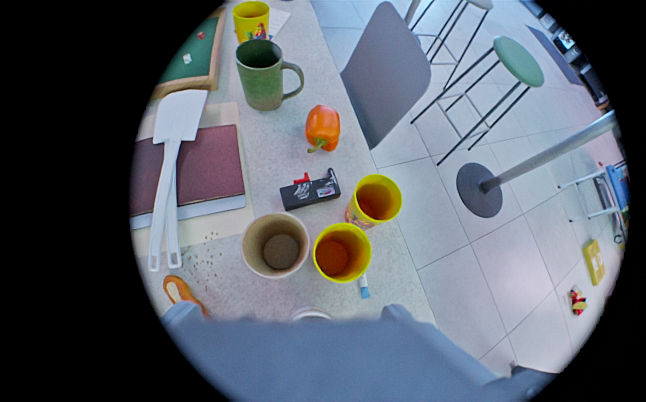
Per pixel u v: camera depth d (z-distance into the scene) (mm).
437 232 1373
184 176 343
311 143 443
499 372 1208
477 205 1531
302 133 466
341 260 408
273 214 295
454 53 2139
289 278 371
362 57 801
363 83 828
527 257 1575
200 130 376
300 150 453
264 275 267
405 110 687
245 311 332
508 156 1872
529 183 1861
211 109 413
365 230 432
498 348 1258
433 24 2215
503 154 1855
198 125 394
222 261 343
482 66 2251
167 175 321
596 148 2793
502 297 1386
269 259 363
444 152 1613
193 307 84
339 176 464
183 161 349
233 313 324
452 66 2037
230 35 484
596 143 2861
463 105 1881
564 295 1603
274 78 383
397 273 439
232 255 351
